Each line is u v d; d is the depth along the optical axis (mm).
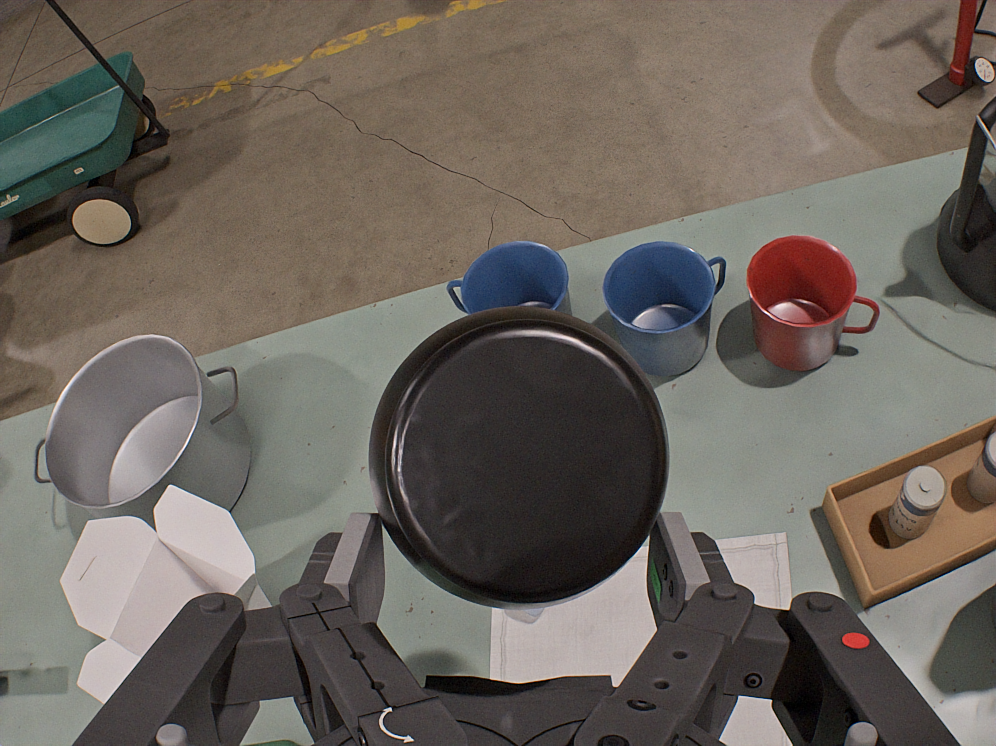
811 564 599
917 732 112
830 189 775
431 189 1991
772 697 153
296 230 2030
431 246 1895
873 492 610
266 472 758
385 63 2314
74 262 2207
